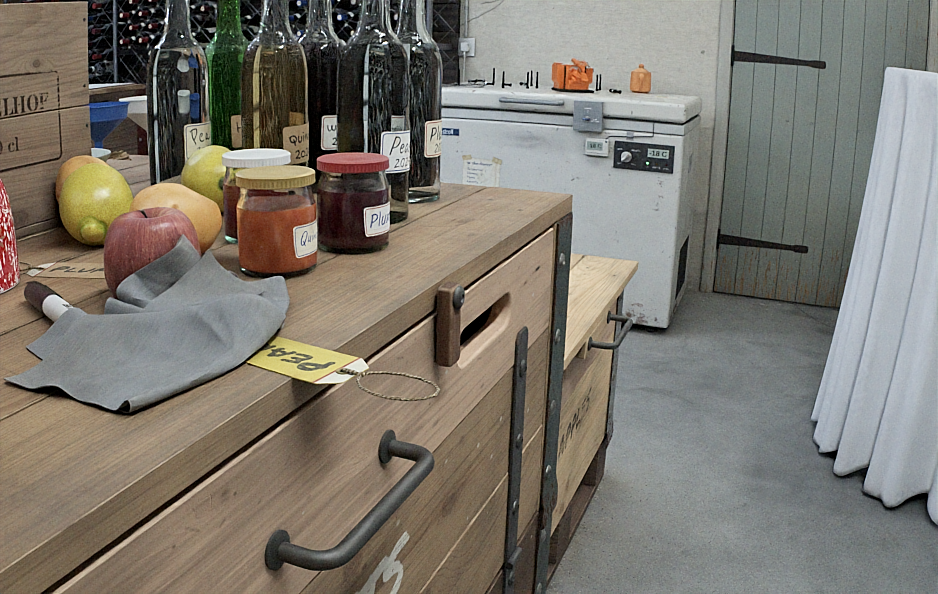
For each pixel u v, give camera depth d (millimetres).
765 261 3492
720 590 1601
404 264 711
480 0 3622
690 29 3335
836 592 1569
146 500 360
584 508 1881
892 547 1713
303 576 512
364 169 715
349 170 712
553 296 1022
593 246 3053
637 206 2953
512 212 930
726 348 2957
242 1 3736
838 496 1947
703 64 3357
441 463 730
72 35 802
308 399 495
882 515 1849
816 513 1875
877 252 1962
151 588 367
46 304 541
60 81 799
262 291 588
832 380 2144
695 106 3055
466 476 801
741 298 3551
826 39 3138
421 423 671
